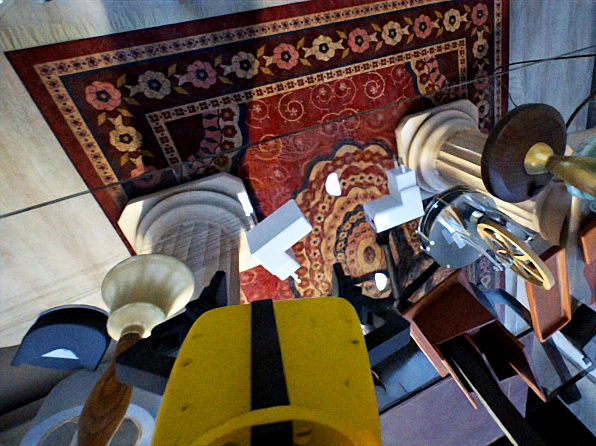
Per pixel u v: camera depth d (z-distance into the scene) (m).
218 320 0.174
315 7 0.973
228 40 0.915
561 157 0.388
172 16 0.850
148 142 0.924
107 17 0.803
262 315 0.175
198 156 0.988
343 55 1.055
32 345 0.268
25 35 0.756
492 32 1.246
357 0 1.013
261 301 0.195
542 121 0.413
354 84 1.103
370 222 0.367
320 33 1.004
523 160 0.420
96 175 0.903
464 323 0.430
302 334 0.160
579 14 1.392
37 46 0.769
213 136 0.986
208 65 0.917
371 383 0.138
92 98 0.841
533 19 1.307
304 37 0.990
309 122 1.087
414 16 1.103
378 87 1.140
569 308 0.633
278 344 0.144
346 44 1.046
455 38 1.192
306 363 0.140
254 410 0.103
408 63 1.154
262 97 1.002
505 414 0.344
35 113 0.812
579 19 1.402
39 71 0.784
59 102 0.818
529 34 1.325
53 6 0.759
